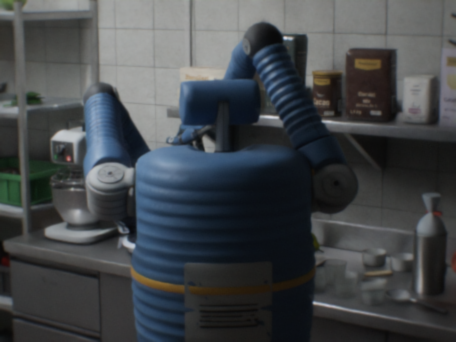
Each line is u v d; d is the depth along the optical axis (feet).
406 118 9.748
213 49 11.946
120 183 7.742
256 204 7.278
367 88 9.814
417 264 9.603
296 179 7.494
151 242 7.480
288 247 7.430
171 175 7.344
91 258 10.999
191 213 7.258
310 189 7.730
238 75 8.876
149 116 12.692
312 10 11.082
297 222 7.482
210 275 7.299
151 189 7.457
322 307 9.345
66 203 11.587
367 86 9.811
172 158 7.458
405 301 9.400
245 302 7.354
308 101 8.102
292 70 8.183
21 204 12.398
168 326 7.502
